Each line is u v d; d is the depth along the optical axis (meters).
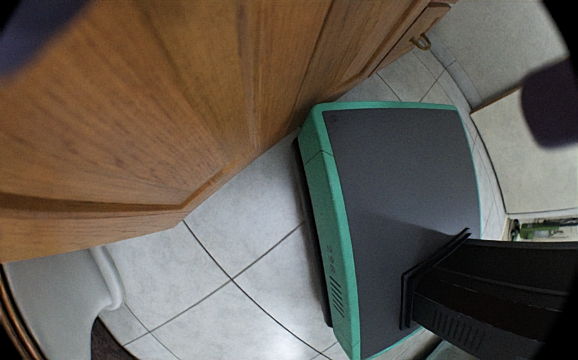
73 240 0.071
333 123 0.232
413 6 0.132
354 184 0.223
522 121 0.295
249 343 0.382
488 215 0.548
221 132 0.152
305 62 0.133
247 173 0.456
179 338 0.358
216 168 0.216
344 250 0.210
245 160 0.280
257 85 0.122
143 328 0.344
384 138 0.238
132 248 0.390
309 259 0.439
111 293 0.319
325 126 0.231
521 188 0.413
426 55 0.640
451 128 0.266
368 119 0.240
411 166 0.237
